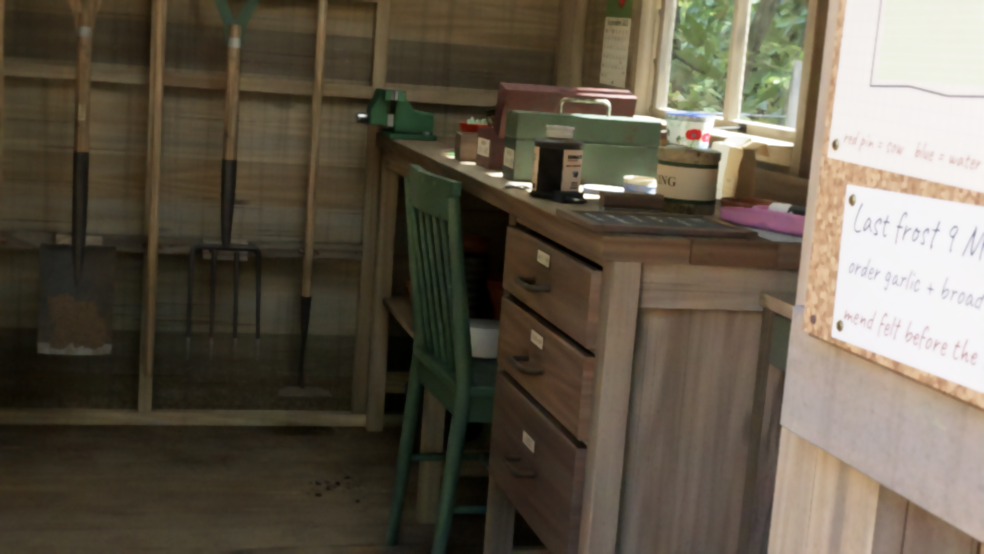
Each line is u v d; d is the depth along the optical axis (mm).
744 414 2127
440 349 2874
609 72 3779
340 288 3988
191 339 3913
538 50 4003
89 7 3579
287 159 3889
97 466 3499
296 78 3855
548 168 2445
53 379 3841
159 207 3728
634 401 2079
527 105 2896
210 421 3928
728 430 2125
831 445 942
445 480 2732
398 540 3137
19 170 3723
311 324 3986
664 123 3183
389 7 3844
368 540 3123
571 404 2116
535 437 2297
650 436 2096
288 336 3978
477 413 2727
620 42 3700
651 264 2024
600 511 2061
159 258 3852
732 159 2585
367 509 3330
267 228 3908
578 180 2469
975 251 774
